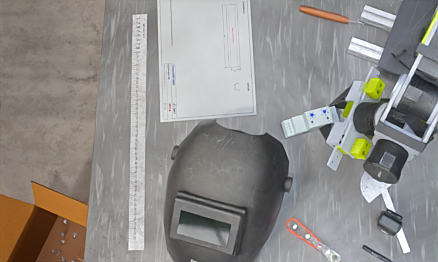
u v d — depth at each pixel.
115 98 1.443
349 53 1.462
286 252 1.373
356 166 1.412
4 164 2.338
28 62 2.418
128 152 1.418
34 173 2.331
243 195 1.181
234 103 1.440
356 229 1.383
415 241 1.378
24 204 2.059
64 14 2.458
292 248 1.375
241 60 1.461
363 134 1.149
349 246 1.376
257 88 1.448
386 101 1.121
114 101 1.442
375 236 1.380
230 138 1.221
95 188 1.401
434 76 0.981
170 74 1.454
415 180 1.405
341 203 1.395
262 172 1.202
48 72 2.410
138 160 1.413
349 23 1.481
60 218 2.289
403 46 1.421
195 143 1.215
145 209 1.392
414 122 1.030
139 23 1.479
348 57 1.464
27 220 2.076
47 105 2.384
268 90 1.447
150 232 1.381
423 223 1.386
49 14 2.458
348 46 1.469
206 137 1.220
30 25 2.449
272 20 1.482
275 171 1.227
